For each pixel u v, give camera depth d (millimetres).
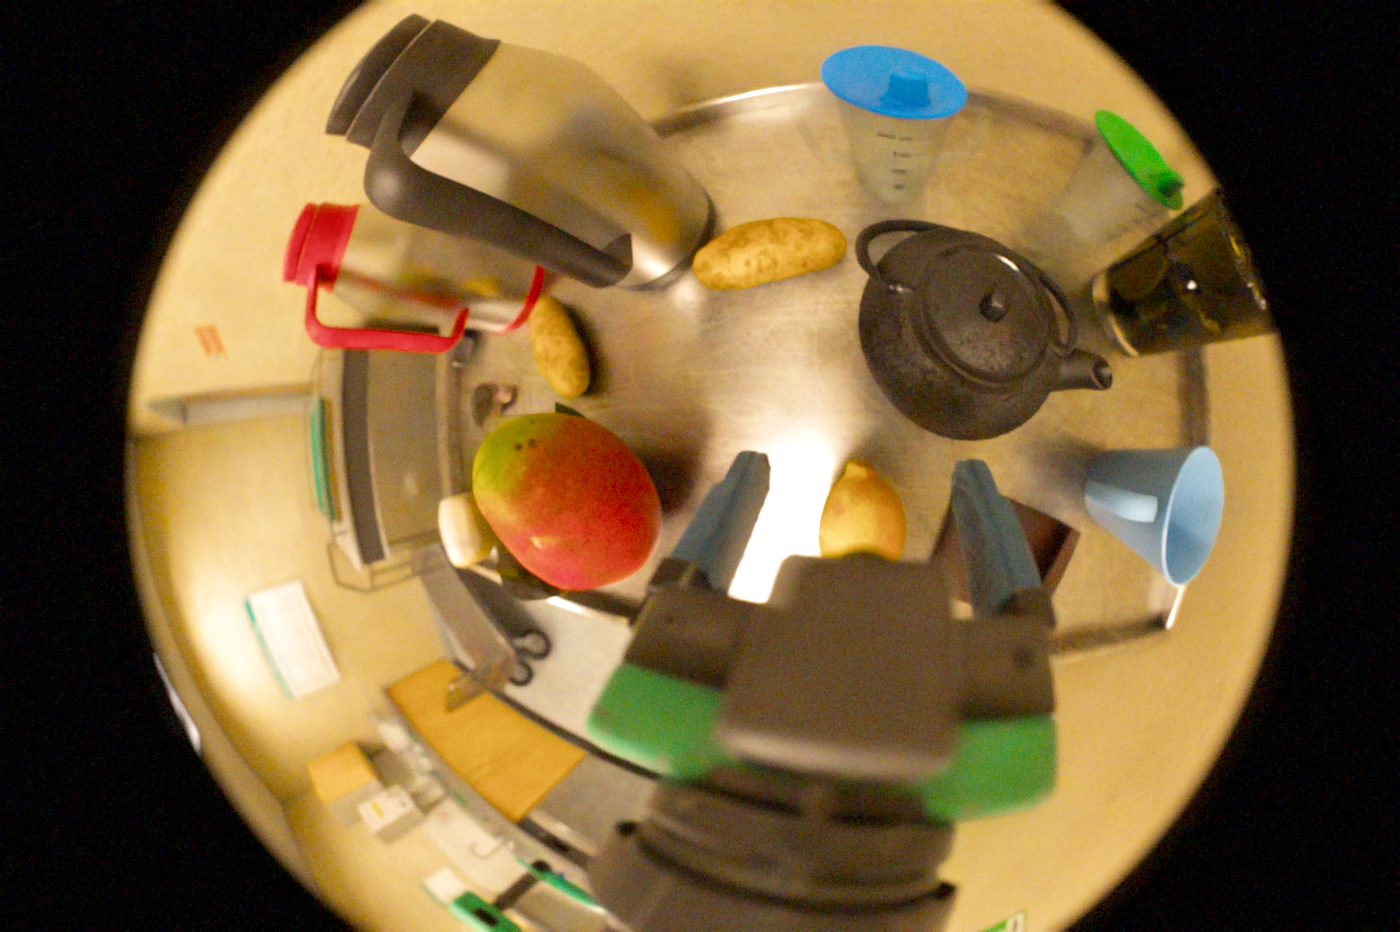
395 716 1662
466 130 67
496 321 279
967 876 245
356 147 114
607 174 124
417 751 1467
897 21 74
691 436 251
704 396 243
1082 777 163
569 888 194
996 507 73
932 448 190
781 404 224
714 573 83
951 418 130
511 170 93
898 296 124
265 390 878
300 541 1247
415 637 2099
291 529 1182
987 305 97
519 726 1754
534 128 81
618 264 146
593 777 1446
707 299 232
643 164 135
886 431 200
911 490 199
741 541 101
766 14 100
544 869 221
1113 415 128
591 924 599
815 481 222
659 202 162
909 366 130
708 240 221
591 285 152
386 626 1855
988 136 120
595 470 170
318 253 97
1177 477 55
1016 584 53
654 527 207
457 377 361
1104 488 102
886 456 202
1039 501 162
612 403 273
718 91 209
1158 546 64
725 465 244
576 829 1043
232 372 327
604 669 1576
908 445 196
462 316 233
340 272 123
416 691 1784
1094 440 138
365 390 536
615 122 104
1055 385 111
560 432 166
